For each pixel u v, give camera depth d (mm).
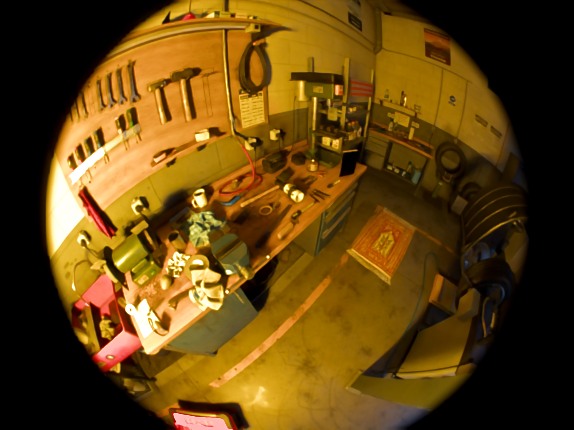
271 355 1129
